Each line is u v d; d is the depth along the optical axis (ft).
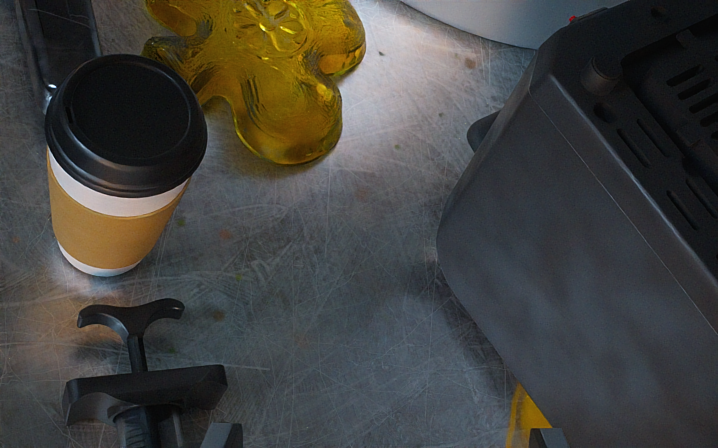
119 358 1.707
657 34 1.586
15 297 1.704
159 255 1.812
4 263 1.726
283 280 1.856
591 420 1.717
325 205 1.951
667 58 1.551
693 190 1.470
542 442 0.815
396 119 2.088
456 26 2.217
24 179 1.806
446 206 1.849
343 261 1.906
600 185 1.478
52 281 1.735
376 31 2.181
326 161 1.996
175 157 1.491
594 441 1.734
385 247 1.944
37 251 1.752
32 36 1.801
